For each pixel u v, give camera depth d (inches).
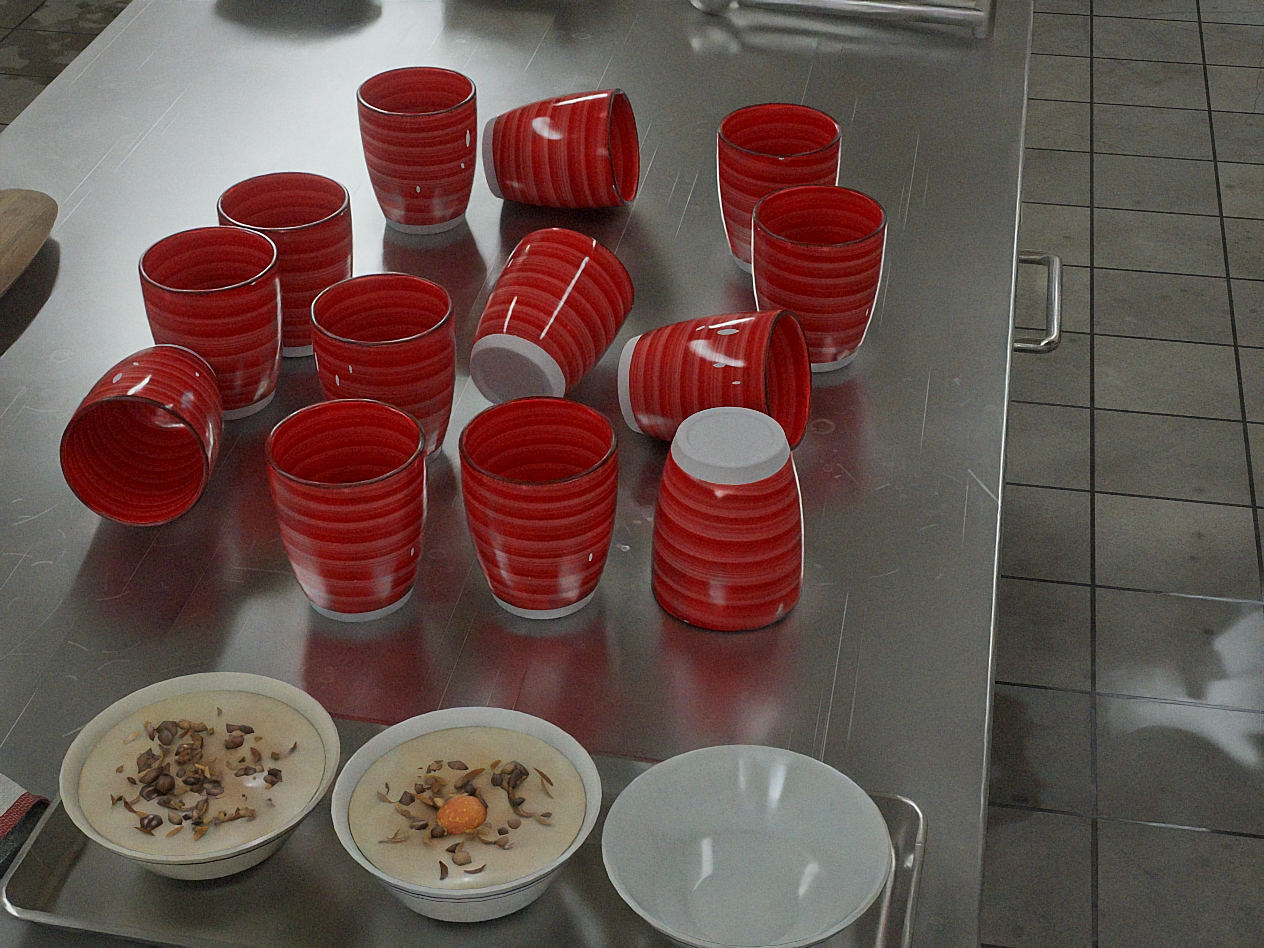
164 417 49.76
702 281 56.57
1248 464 106.24
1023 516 102.60
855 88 66.97
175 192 61.13
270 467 42.46
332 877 38.16
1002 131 64.25
